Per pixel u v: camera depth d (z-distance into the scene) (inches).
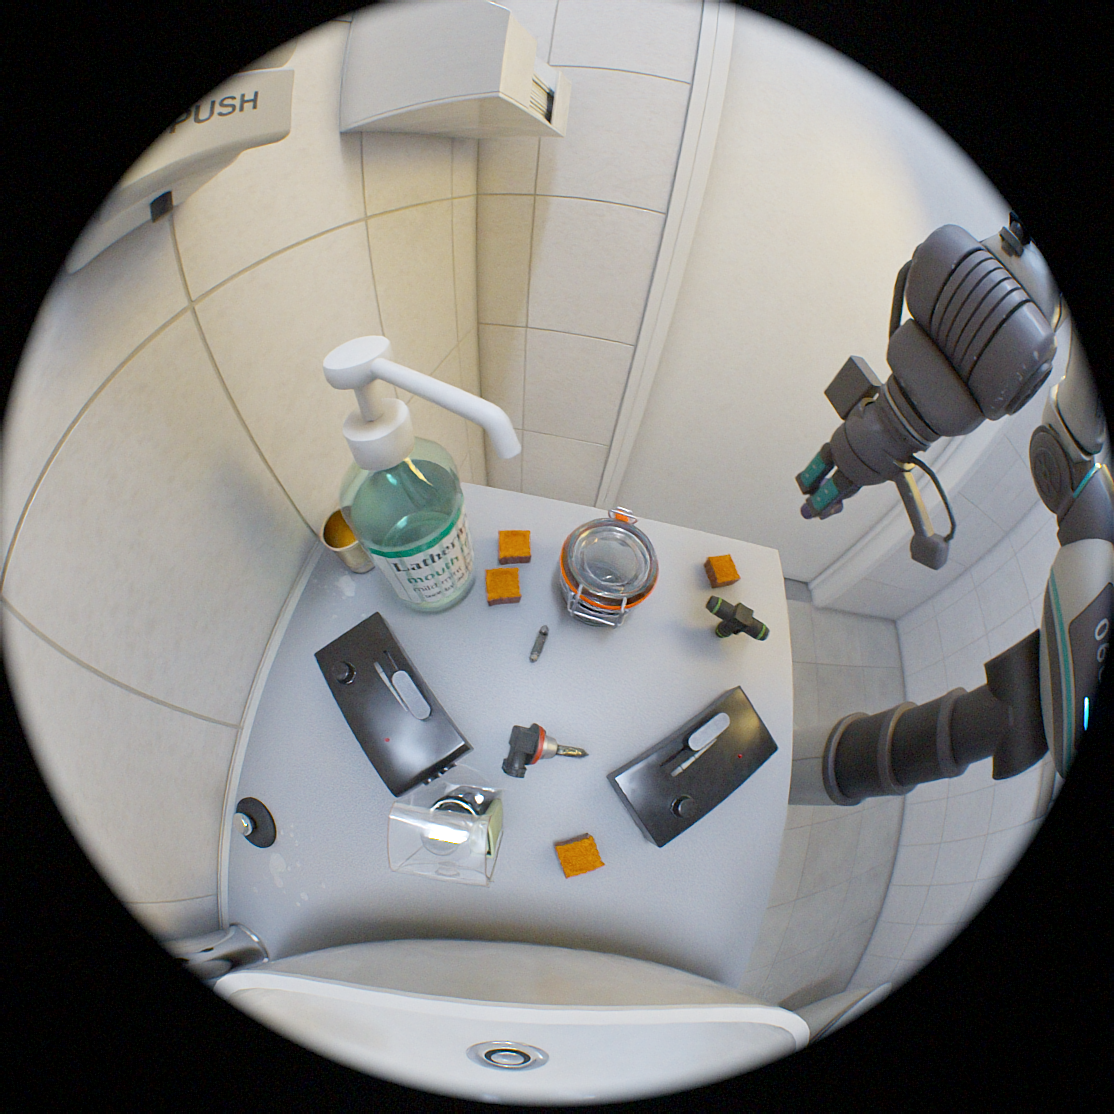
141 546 4.15
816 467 6.06
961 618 28.19
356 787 7.83
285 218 4.92
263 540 8.87
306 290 7.37
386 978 2.06
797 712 36.35
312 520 11.38
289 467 9.51
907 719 9.65
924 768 7.08
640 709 10.10
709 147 9.34
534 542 13.14
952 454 20.37
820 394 23.94
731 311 21.04
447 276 15.87
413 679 8.91
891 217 8.59
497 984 2.52
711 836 7.72
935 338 2.46
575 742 9.44
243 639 8.16
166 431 4.39
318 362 9.37
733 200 13.82
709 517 40.69
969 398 2.25
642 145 10.41
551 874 7.06
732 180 12.54
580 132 10.27
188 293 3.44
